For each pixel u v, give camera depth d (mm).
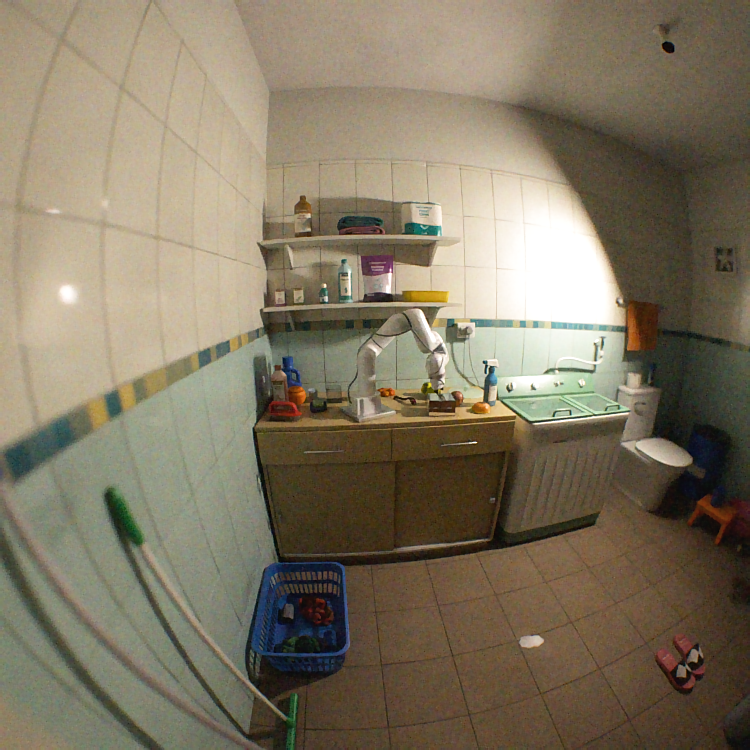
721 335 1593
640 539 1473
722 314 1556
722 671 427
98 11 170
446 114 1526
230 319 1162
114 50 267
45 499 294
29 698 121
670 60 545
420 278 1784
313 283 1761
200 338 897
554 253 1769
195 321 860
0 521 204
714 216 1411
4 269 225
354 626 1252
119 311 505
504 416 1457
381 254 1739
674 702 455
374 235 1516
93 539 379
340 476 1507
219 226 995
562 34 729
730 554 1012
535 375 1885
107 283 460
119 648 269
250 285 1416
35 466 286
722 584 861
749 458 1286
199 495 824
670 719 395
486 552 1681
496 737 642
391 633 1206
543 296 1839
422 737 696
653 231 1730
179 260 739
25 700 113
